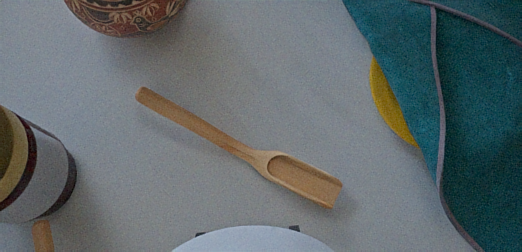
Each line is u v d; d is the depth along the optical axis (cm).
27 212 29.2
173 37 38.4
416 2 37.6
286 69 37.4
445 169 33.5
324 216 33.7
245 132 35.8
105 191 34.5
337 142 35.4
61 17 39.2
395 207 33.8
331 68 37.3
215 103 36.5
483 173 33.6
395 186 34.3
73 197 34.4
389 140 35.4
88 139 35.8
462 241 33.0
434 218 33.5
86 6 32.9
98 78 37.4
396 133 34.6
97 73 37.5
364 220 33.5
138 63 37.8
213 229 33.5
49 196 30.1
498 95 35.1
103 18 33.2
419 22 36.6
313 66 37.4
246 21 38.8
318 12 39.0
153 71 37.5
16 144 25.2
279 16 38.9
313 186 33.5
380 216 33.6
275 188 34.4
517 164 33.9
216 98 36.7
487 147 33.6
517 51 36.0
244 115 36.2
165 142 35.6
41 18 39.2
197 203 34.1
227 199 34.2
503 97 35.0
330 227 33.4
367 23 36.6
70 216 34.0
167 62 37.7
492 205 33.4
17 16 39.3
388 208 33.8
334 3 39.2
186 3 39.4
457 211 33.0
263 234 14.1
